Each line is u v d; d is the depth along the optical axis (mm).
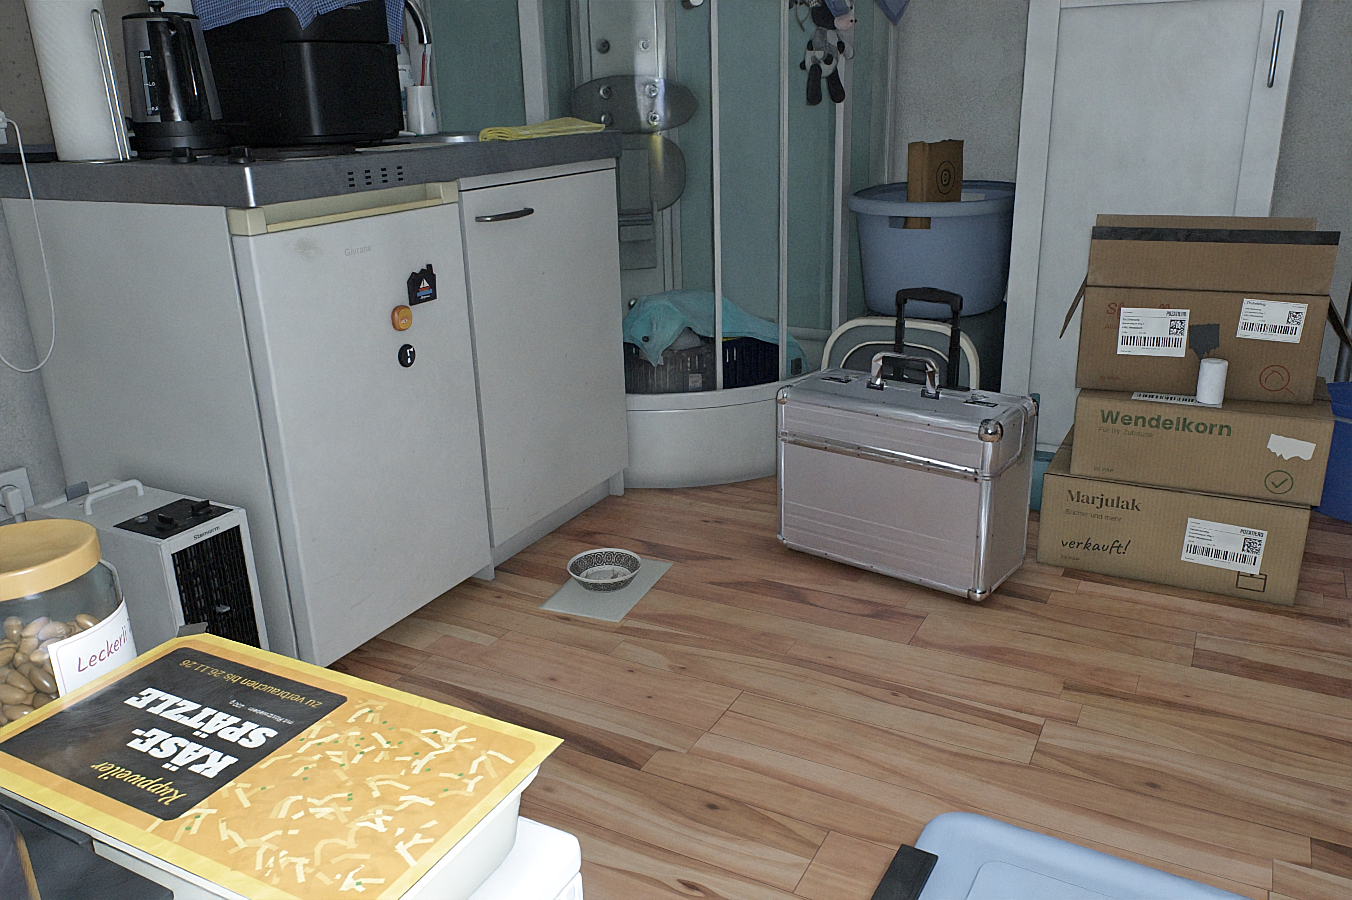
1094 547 2072
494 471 2066
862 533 2079
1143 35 2108
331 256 1630
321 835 409
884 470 2008
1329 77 2419
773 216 3113
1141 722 1605
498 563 2199
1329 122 2444
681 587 2079
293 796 433
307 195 1546
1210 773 1484
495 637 1911
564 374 2237
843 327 2485
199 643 556
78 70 1626
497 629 1939
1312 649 1792
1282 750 1530
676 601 2024
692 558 2205
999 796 1450
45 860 402
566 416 2265
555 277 2161
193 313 1590
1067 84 2199
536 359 2140
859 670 1769
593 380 2341
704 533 2326
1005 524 1973
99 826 418
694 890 1297
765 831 1396
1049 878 688
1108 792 1452
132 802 432
